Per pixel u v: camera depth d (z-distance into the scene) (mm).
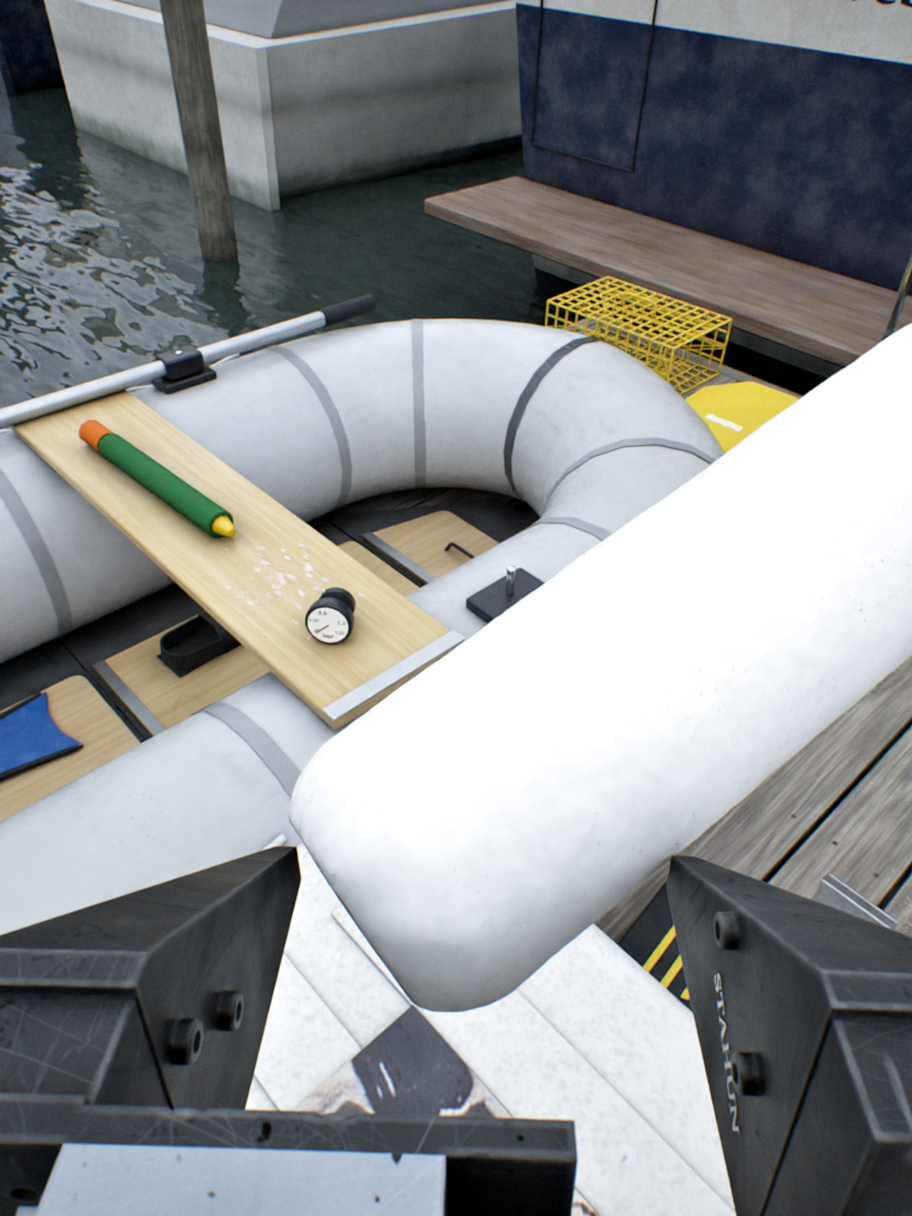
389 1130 93
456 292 3981
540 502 1557
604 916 1154
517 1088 462
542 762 180
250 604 1066
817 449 212
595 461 1408
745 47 2952
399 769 183
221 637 1466
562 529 1243
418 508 1852
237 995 145
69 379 3247
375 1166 90
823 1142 110
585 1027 490
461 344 1673
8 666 1470
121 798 872
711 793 192
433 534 1762
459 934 172
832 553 199
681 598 194
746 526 203
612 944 531
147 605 1596
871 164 2822
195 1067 133
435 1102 453
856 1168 100
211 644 1453
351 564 1130
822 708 202
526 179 3845
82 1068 103
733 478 216
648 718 185
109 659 1471
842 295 2889
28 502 1324
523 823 178
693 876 178
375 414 1654
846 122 2824
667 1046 483
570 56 3445
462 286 4038
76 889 798
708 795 192
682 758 186
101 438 1292
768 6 2848
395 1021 484
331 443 1617
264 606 1064
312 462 1602
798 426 222
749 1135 139
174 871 828
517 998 498
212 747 923
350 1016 491
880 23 2642
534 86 3614
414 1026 482
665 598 195
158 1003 117
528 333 1665
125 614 1576
